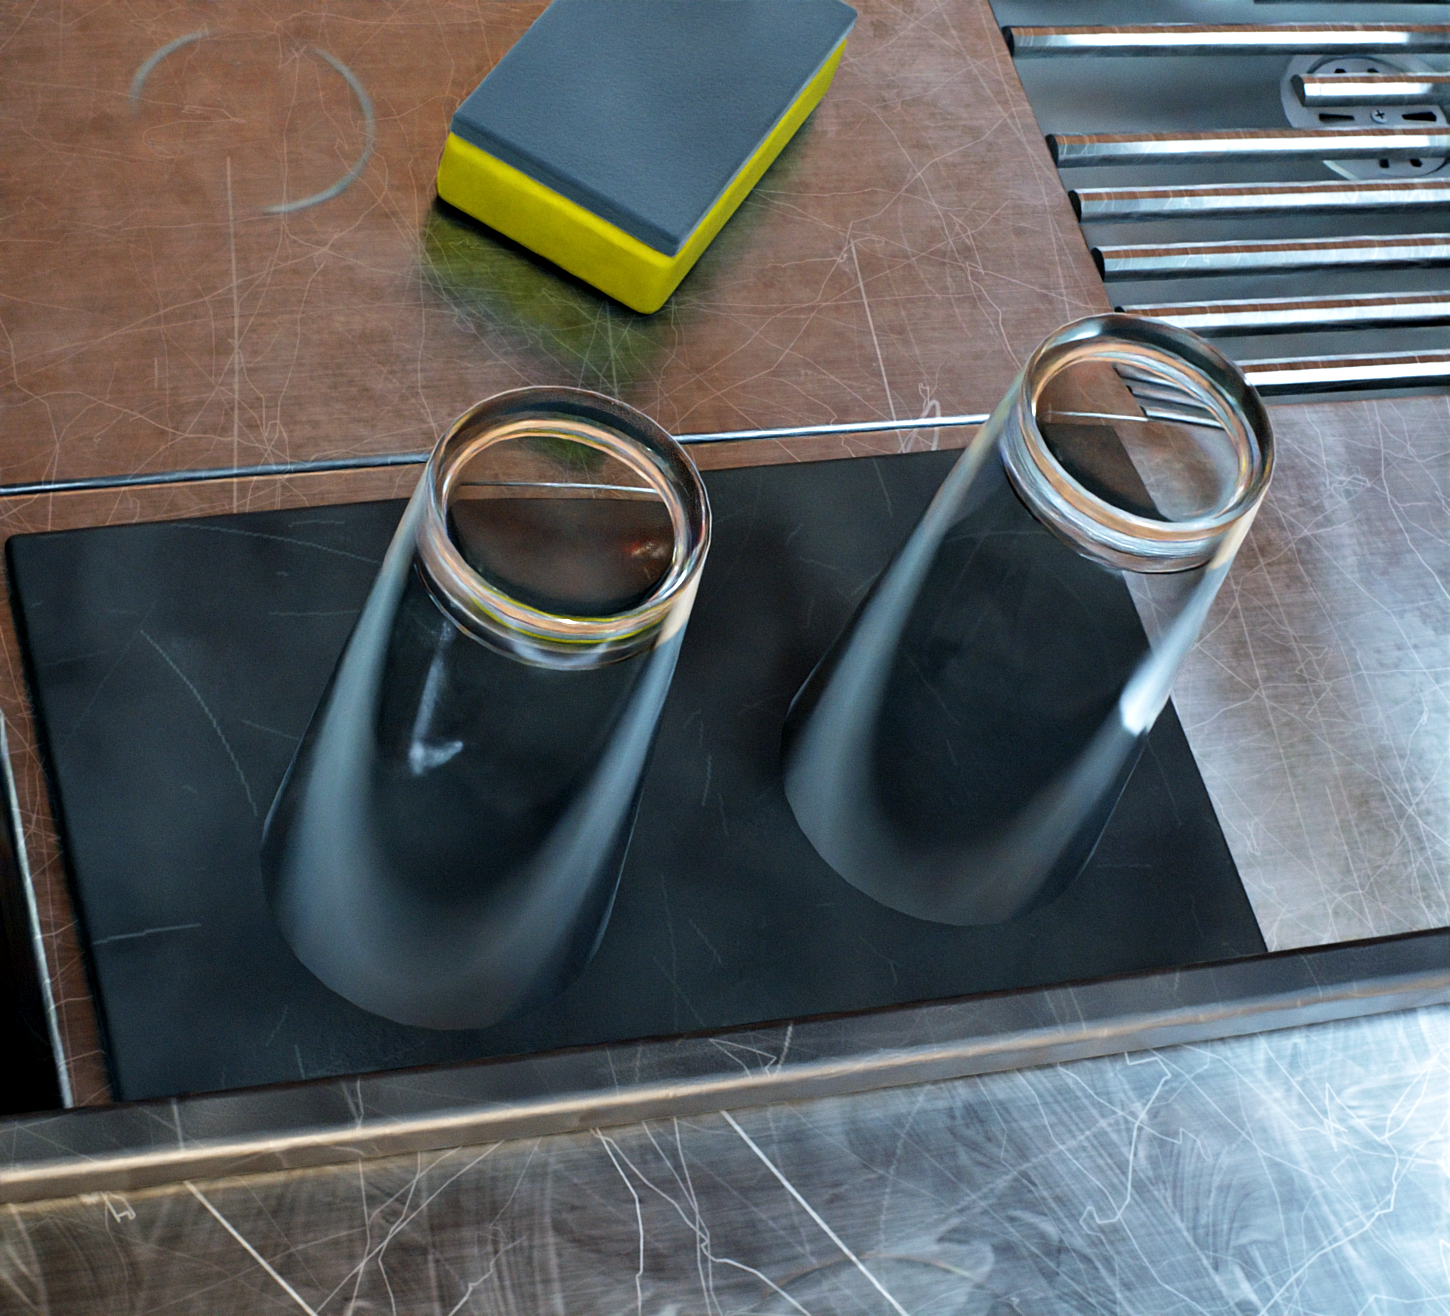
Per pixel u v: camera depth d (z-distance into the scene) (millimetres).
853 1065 586
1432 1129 622
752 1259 575
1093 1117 606
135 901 752
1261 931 828
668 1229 574
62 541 799
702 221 876
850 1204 585
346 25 920
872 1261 580
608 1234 571
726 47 899
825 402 886
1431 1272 605
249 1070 736
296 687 792
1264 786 853
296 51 910
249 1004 745
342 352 858
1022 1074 607
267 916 758
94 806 762
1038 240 937
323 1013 748
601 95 879
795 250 913
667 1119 586
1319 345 986
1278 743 861
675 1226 575
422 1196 567
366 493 836
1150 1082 613
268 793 775
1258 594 886
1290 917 832
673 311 891
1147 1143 606
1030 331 917
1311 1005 617
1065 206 947
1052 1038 599
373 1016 750
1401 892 845
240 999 745
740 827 800
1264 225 1007
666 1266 570
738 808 803
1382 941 626
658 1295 567
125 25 901
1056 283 929
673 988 772
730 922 786
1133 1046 611
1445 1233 610
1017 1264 586
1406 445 928
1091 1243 592
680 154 874
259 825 770
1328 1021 629
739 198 903
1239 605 883
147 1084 728
